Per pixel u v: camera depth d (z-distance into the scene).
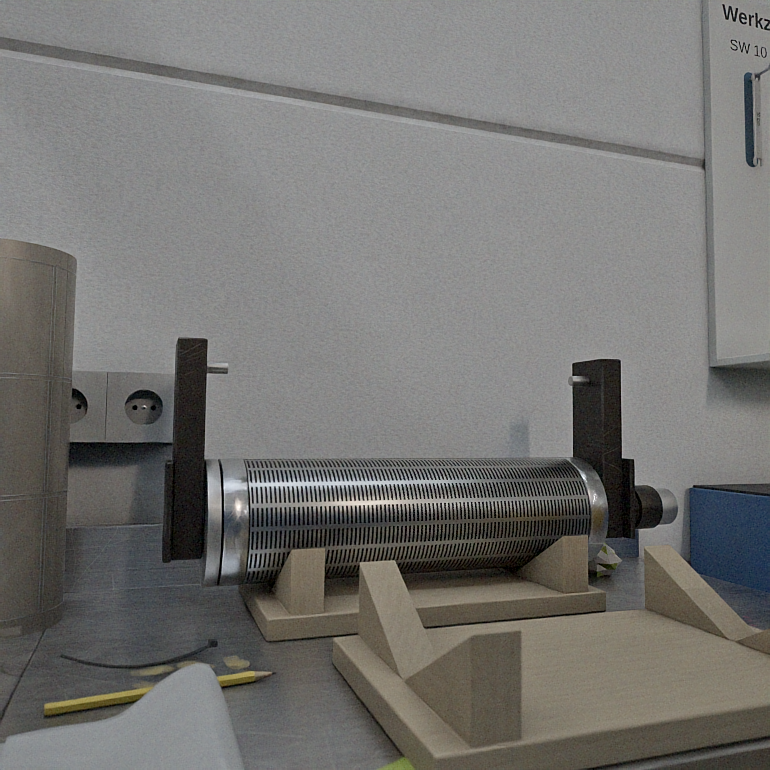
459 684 0.358
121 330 0.783
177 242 0.809
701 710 0.394
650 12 1.064
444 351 0.915
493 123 0.961
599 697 0.412
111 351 0.779
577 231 0.995
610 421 0.780
